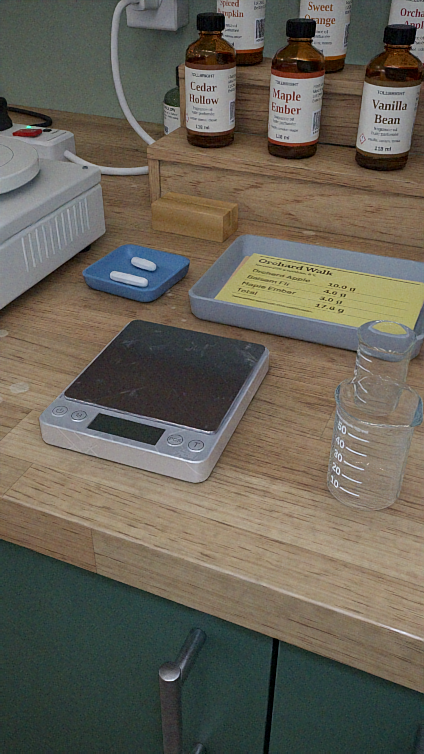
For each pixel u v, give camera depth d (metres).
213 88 0.648
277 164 0.645
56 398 0.418
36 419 0.429
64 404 0.413
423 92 0.636
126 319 0.529
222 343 0.466
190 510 0.366
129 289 0.545
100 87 0.984
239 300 0.540
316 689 0.391
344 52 0.676
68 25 0.954
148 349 0.460
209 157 0.667
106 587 0.421
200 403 0.411
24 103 1.047
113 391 0.421
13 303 0.549
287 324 0.497
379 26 0.807
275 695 0.411
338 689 0.383
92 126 0.959
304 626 0.331
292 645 0.378
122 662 0.462
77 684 0.505
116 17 0.792
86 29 0.947
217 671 0.422
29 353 0.490
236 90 0.705
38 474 0.388
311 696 0.397
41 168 0.595
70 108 1.021
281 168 0.645
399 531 0.355
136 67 0.948
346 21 0.659
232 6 0.675
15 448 0.406
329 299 0.542
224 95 0.655
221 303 0.508
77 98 1.008
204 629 0.404
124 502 0.371
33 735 0.588
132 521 0.360
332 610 0.317
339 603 0.319
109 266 0.591
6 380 0.463
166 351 0.458
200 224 0.644
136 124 0.841
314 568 0.335
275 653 0.403
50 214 0.550
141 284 0.558
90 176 0.588
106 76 0.972
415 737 0.369
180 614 0.405
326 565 0.337
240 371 0.439
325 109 0.681
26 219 0.521
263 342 0.503
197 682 0.438
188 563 0.341
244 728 0.446
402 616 0.314
